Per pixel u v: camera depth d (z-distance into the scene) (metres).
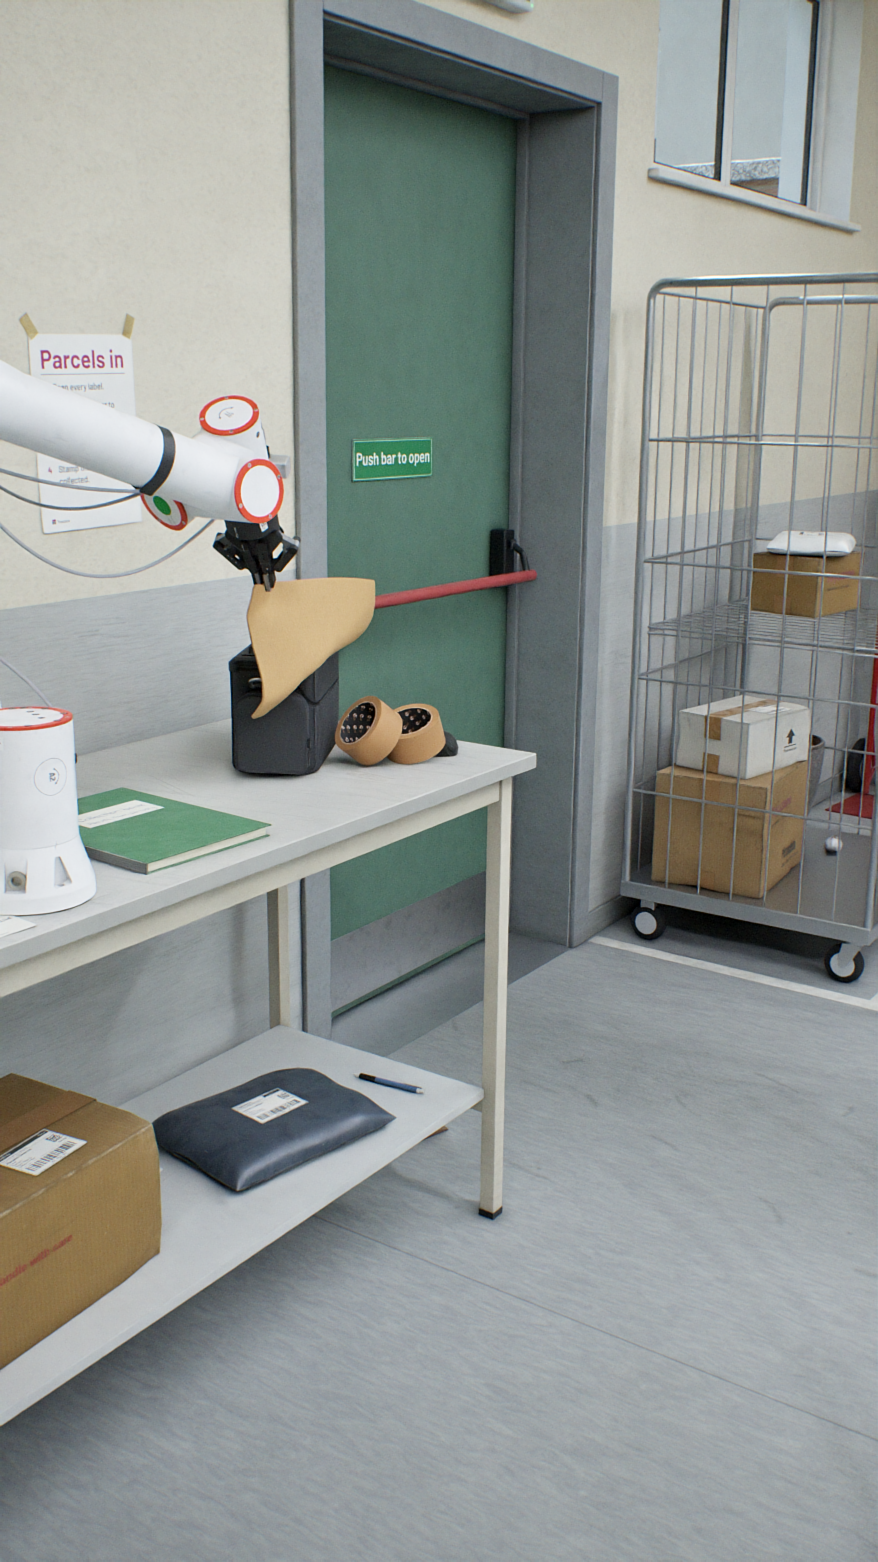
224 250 2.529
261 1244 2.138
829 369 4.871
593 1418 2.138
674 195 3.816
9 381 1.571
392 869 3.591
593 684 3.823
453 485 3.556
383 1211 2.676
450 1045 3.361
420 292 3.333
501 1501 1.975
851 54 4.707
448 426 3.502
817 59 4.718
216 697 2.684
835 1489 2.002
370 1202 2.705
